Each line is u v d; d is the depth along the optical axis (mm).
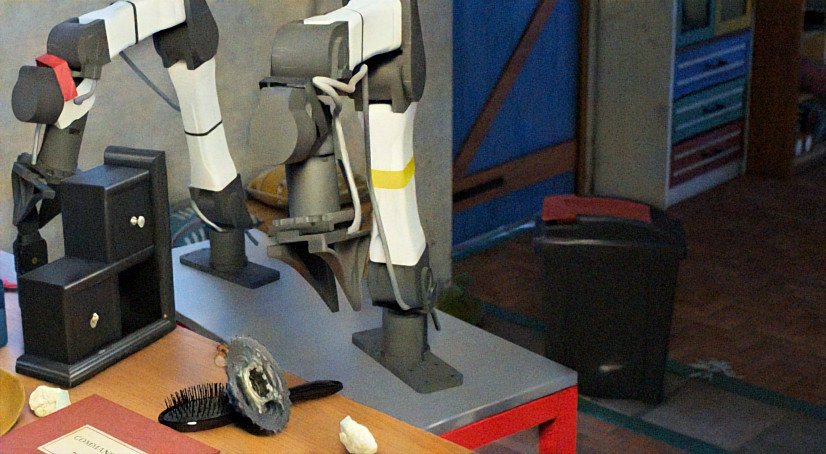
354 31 1374
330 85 1277
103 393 1581
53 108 1716
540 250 3608
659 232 3504
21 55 3590
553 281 3634
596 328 3645
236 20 4097
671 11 5149
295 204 1326
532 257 4897
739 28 5520
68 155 1767
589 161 5562
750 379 3745
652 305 3556
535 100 5262
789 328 4077
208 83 1973
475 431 1565
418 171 4258
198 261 2135
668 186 5325
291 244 1333
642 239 3524
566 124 5435
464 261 4907
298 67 1315
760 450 3336
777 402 3594
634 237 3530
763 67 5625
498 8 5007
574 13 5349
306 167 1315
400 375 1652
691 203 5408
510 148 5200
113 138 3846
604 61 5443
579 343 3675
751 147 5737
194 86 1952
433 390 1610
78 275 1631
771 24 5560
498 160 5158
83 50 1739
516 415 1597
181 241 3638
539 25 5174
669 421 3528
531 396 1602
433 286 1651
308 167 1314
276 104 1258
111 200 1656
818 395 3617
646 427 3503
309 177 1314
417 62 1522
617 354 3646
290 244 1331
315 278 1359
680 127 5323
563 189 5495
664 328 3563
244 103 4175
